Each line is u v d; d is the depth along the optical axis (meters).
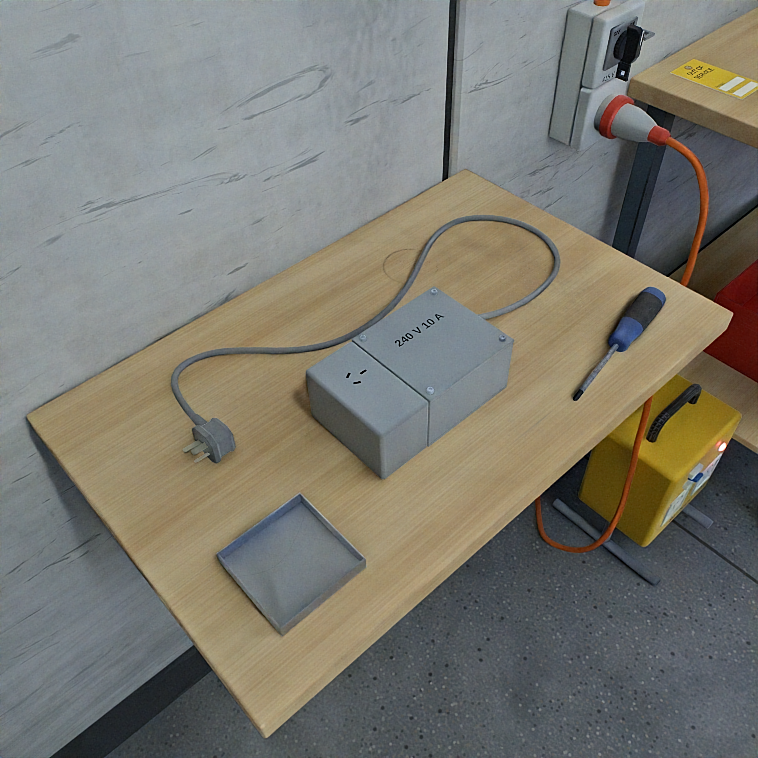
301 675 0.627
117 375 0.868
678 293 0.931
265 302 0.945
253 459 0.780
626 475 1.461
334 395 0.737
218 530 0.724
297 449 0.787
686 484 1.425
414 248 1.009
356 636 0.648
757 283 1.839
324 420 0.790
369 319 0.918
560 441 0.782
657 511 1.448
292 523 0.724
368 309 0.930
